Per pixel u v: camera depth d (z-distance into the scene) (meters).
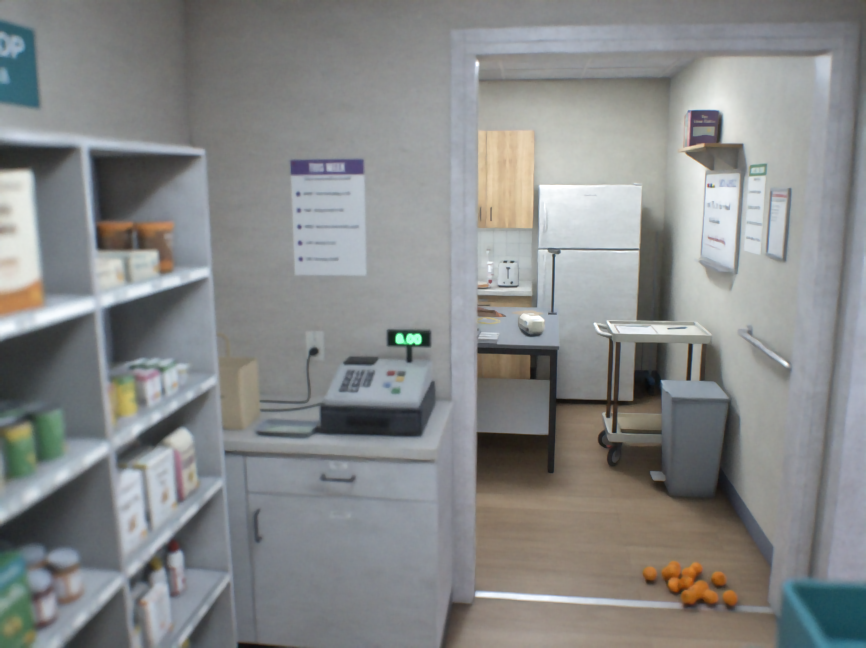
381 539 2.406
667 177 5.882
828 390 2.624
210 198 2.801
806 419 2.654
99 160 2.143
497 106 6.016
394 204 2.714
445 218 2.699
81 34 2.061
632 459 4.518
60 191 1.550
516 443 4.817
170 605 2.153
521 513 3.791
